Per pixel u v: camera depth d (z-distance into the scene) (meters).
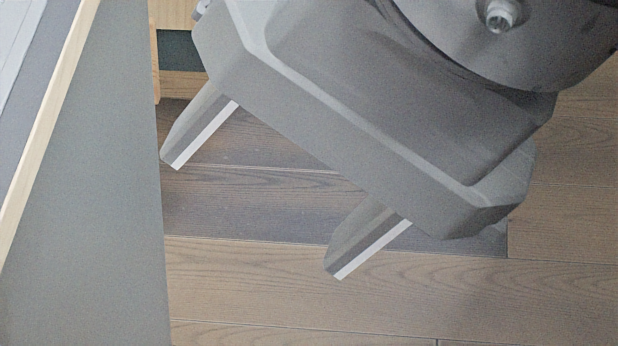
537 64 0.480
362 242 0.589
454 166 0.535
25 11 1.192
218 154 2.391
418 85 0.520
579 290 2.102
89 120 1.344
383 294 2.123
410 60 0.513
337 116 0.537
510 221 2.222
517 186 0.550
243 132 2.430
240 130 2.434
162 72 2.573
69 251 1.294
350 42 0.519
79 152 1.313
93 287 1.390
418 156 0.537
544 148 2.347
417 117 0.528
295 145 2.395
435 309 2.093
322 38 0.522
